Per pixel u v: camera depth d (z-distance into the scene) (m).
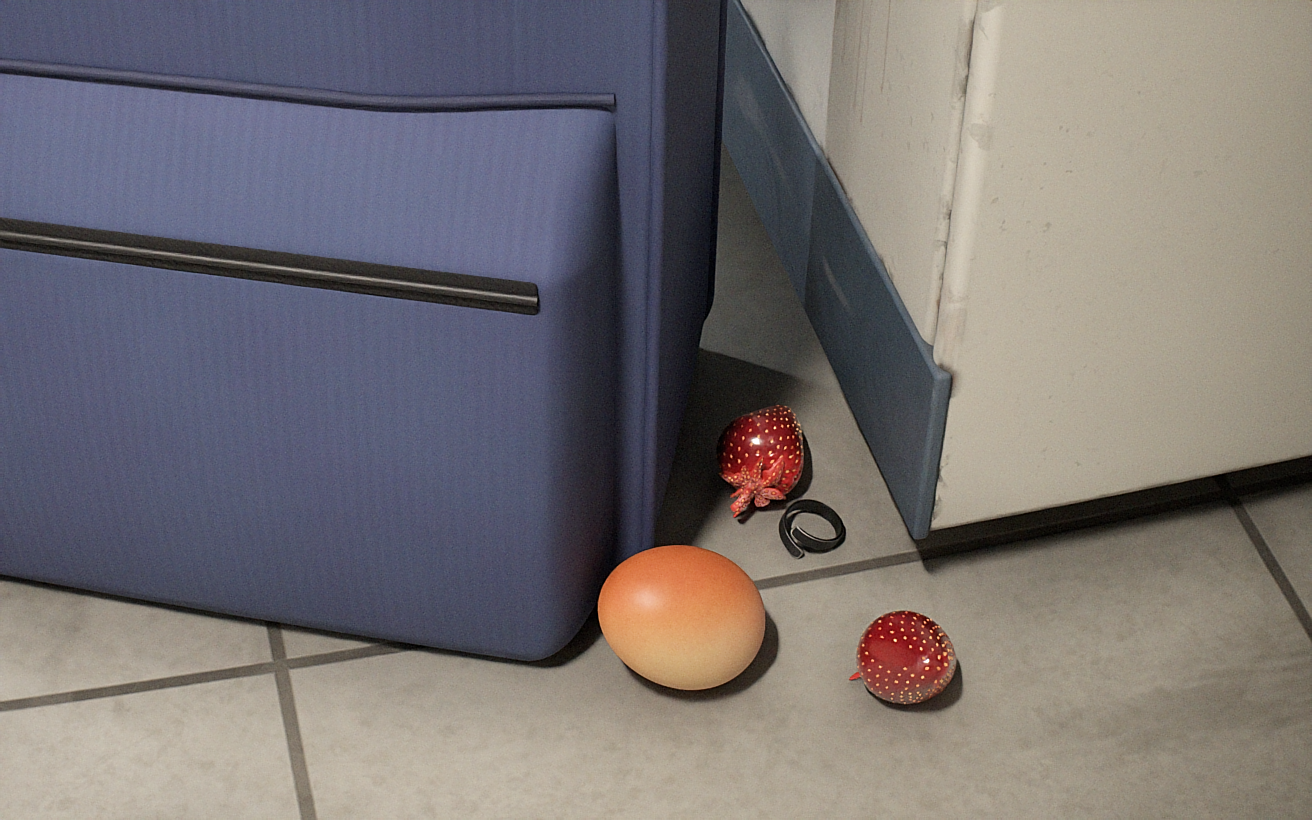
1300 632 0.691
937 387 0.644
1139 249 0.629
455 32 0.566
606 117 0.583
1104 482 0.691
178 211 0.593
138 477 0.646
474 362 0.598
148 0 0.573
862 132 0.683
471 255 0.582
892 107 0.651
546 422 0.607
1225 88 0.598
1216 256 0.639
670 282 0.649
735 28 0.807
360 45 0.570
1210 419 0.684
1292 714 0.664
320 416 0.618
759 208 0.811
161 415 0.629
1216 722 0.662
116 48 0.585
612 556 0.689
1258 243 0.640
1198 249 0.635
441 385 0.604
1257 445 0.699
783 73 0.760
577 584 0.658
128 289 0.607
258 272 0.595
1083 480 0.687
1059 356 0.649
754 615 0.658
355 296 0.594
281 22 0.569
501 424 0.608
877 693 0.661
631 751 0.657
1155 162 0.609
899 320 0.667
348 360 0.605
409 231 0.583
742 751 0.657
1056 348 0.647
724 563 0.662
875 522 0.733
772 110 0.774
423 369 0.602
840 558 0.720
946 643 0.655
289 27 0.570
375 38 0.568
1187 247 0.634
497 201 0.580
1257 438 0.696
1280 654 0.684
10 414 0.641
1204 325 0.656
